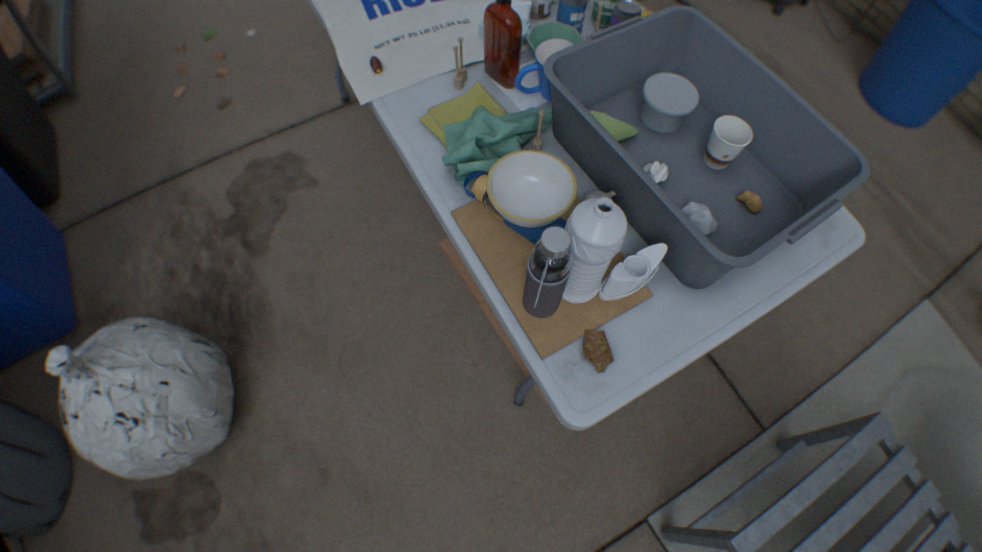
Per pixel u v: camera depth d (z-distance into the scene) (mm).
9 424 1133
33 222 1475
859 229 963
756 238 936
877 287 1738
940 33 1701
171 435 1158
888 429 1050
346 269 1696
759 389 1556
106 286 1631
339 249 1730
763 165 1013
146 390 1121
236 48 2184
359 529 1338
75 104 2021
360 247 1736
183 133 1948
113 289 1628
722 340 848
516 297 864
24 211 1434
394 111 1054
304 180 1857
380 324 1612
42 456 1223
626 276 807
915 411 1526
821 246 940
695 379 1565
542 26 1125
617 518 1375
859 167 826
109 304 1602
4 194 1328
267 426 1452
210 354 1320
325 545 1314
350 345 1576
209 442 1289
